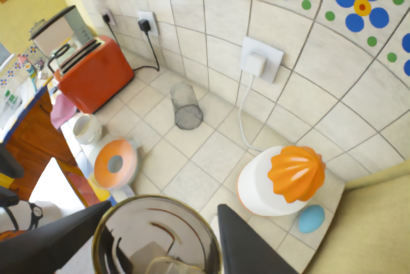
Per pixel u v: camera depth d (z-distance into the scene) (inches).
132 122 18.64
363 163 9.67
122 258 2.47
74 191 18.96
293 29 7.42
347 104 8.09
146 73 22.71
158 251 2.65
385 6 2.58
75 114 20.41
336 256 8.68
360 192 11.13
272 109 14.69
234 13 9.17
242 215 13.13
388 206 6.46
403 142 5.43
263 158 10.12
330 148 12.03
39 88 26.60
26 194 32.83
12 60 24.58
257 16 8.31
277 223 12.41
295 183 6.55
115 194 14.64
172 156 16.26
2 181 21.96
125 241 2.69
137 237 2.77
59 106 19.64
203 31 12.44
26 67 28.45
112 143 16.18
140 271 2.37
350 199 12.16
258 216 12.93
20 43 24.35
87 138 15.42
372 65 5.11
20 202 11.04
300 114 12.23
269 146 15.99
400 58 3.43
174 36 15.46
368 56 5.00
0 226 6.56
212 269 2.50
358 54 5.43
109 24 21.18
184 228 2.96
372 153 8.35
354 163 10.60
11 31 19.41
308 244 10.98
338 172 13.08
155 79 21.83
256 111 16.47
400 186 6.09
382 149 7.33
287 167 6.98
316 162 6.01
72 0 24.98
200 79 19.12
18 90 28.29
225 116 18.05
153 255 2.59
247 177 10.63
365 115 7.34
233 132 17.05
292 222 12.25
